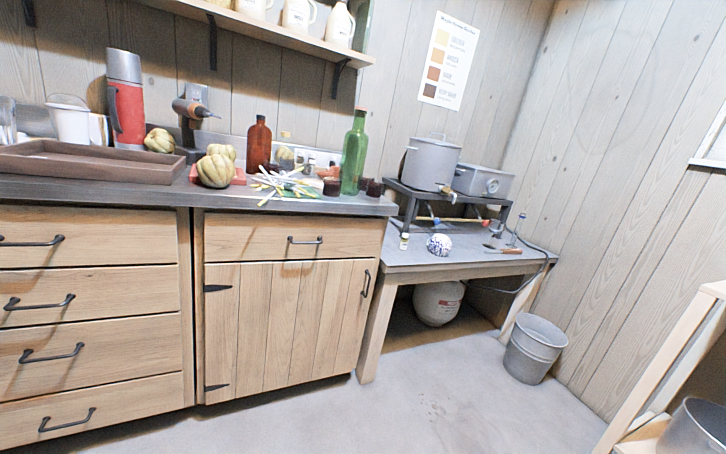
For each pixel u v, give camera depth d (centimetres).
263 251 84.6
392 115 146.8
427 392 131.3
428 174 134.5
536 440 118.8
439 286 167.6
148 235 70.4
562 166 155.9
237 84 114.1
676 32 116.5
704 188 108.2
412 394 128.7
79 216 63.4
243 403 110.3
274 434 101.8
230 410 106.9
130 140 95.7
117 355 78.2
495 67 162.1
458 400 130.3
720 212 104.4
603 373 135.8
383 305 114.8
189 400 95.5
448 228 166.8
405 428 113.1
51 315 68.2
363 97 137.1
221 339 89.7
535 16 160.5
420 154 134.0
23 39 87.1
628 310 127.9
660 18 121.1
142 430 95.3
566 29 156.2
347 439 104.9
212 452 93.1
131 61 89.5
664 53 119.6
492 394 137.3
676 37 116.5
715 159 107.3
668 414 115.2
